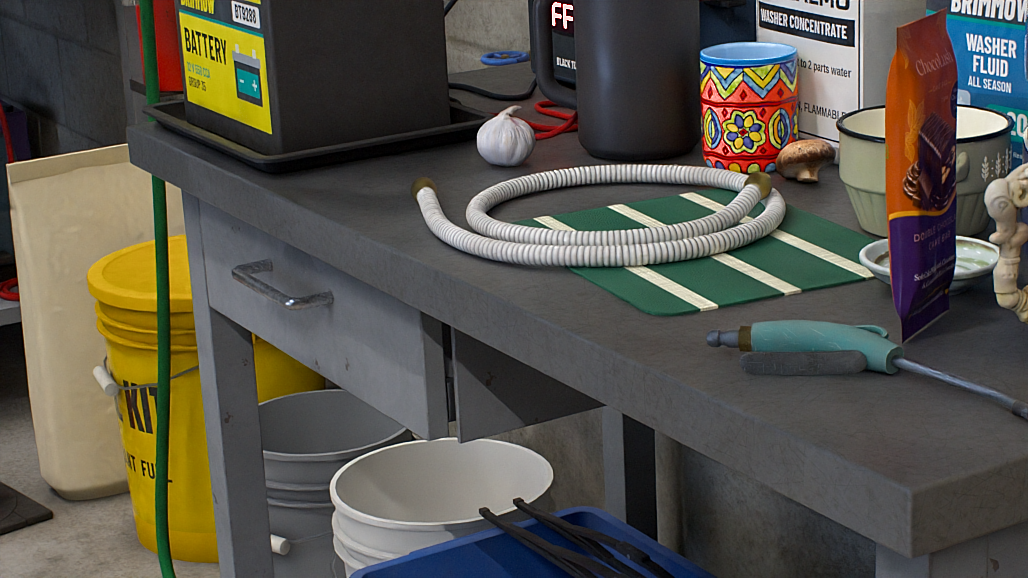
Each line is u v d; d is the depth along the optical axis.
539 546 2.148
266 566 2.098
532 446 2.675
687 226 1.465
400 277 1.500
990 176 1.434
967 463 1.052
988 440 1.081
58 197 3.129
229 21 1.811
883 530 1.048
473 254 1.472
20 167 3.099
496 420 1.615
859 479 1.058
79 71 4.059
